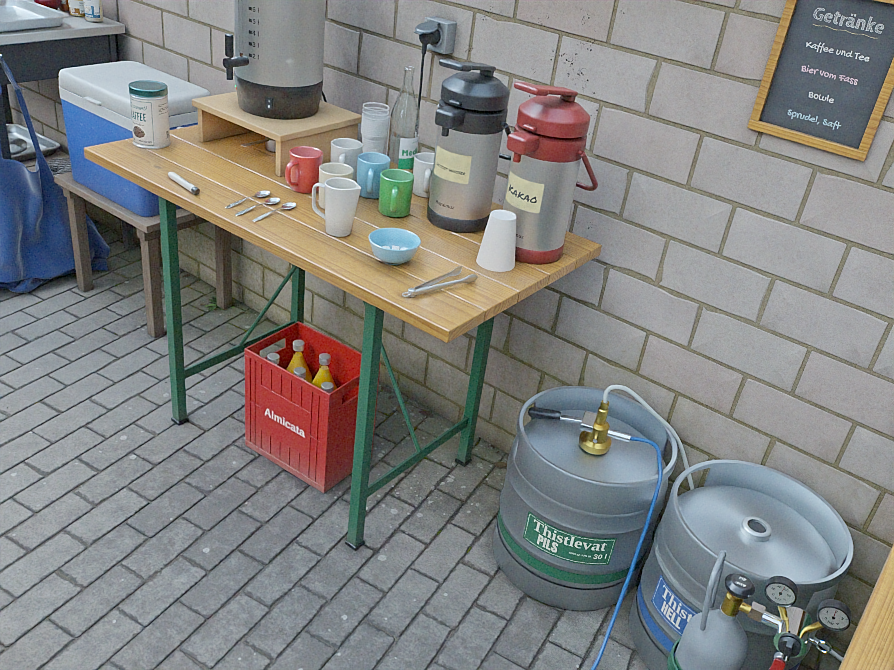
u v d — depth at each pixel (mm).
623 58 1848
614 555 1924
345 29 2309
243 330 2905
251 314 3001
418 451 2180
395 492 2293
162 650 1783
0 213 2779
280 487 2255
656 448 1911
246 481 2260
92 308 2910
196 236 3097
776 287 1817
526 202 1773
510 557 2040
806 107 1649
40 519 2057
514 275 1780
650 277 1998
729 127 1758
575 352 2211
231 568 1996
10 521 2040
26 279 2920
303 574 2007
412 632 1900
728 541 1765
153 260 2662
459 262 1803
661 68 1804
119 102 2449
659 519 2234
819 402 1847
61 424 2368
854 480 1861
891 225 1632
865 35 1543
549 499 1876
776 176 1734
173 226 2117
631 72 1848
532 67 1994
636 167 1919
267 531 2112
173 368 2331
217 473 2272
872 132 1583
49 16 2803
